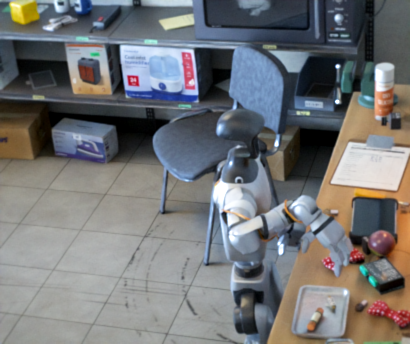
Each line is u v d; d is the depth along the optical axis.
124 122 5.482
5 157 5.347
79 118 5.553
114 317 4.079
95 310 4.130
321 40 4.429
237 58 4.481
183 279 4.273
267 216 2.549
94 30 4.801
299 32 4.437
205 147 4.324
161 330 3.983
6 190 5.054
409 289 2.659
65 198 4.940
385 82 3.428
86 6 4.988
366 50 4.832
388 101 3.469
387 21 4.746
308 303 2.633
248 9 4.460
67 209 4.848
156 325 4.013
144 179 5.046
